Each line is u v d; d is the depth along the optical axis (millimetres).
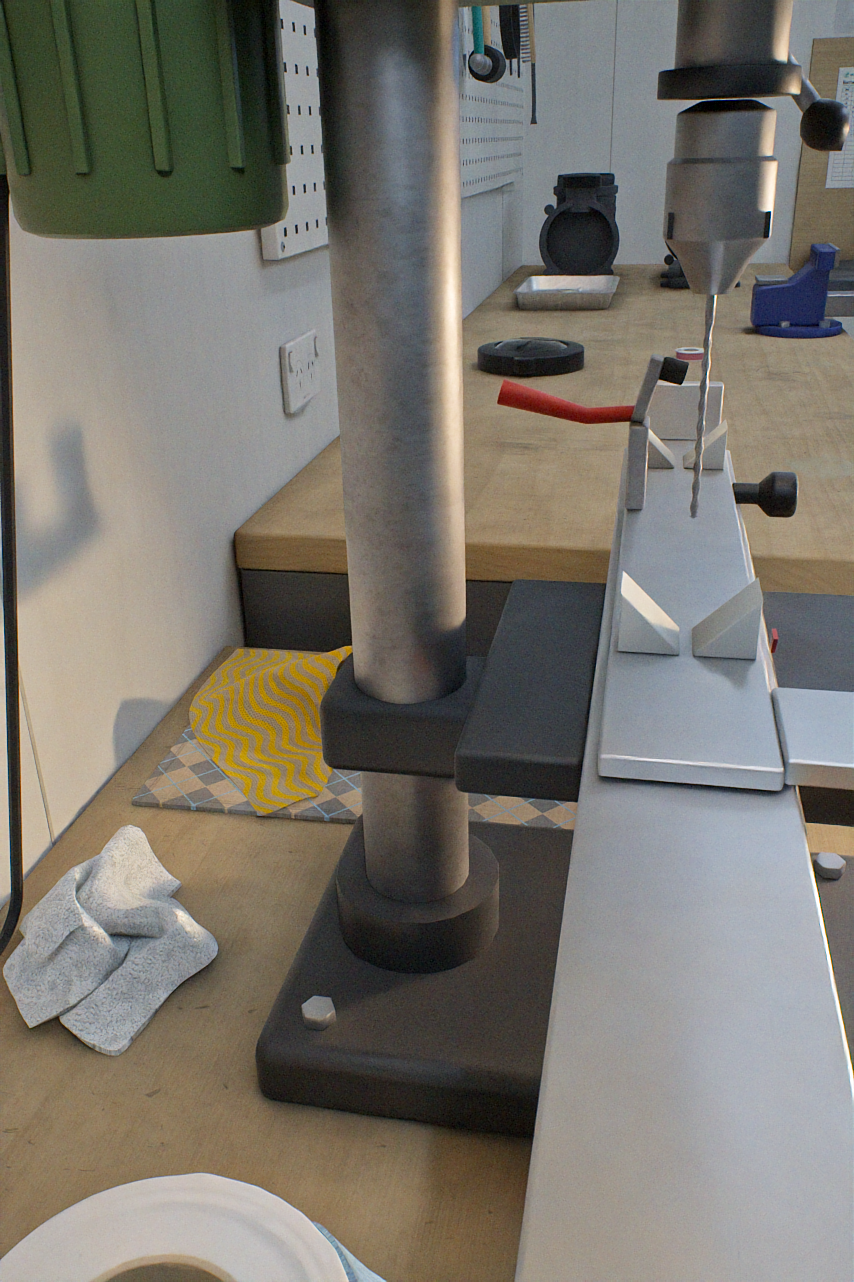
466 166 2108
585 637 552
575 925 337
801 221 3056
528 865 666
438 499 493
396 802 558
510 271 3009
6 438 535
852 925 608
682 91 406
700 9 397
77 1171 523
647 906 344
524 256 3255
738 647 474
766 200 422
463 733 468
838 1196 249
